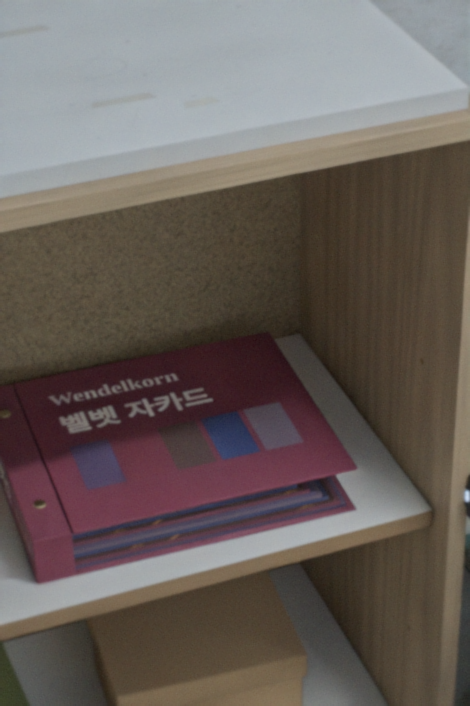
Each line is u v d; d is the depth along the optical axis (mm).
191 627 1782
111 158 1243
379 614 1778
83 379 1669
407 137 1306
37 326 1701
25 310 1686
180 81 1342
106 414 1620
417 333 1520
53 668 1864
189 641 1765
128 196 1245
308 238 1735
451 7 1700
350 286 1652
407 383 1568
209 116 1290
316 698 1819
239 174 1269
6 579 1504
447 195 1398
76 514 1498
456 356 1450
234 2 1471
